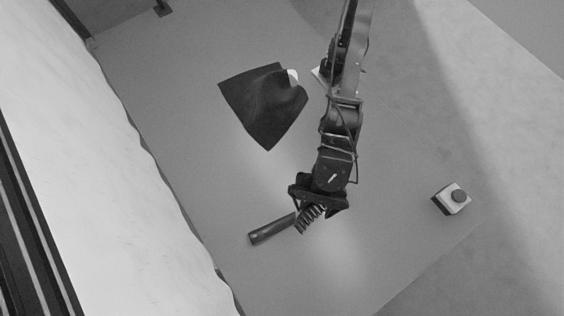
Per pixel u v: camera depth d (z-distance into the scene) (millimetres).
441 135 1863
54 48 677
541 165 1791
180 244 640
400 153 965
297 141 981
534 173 1773
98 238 329
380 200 909
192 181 932
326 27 2177
